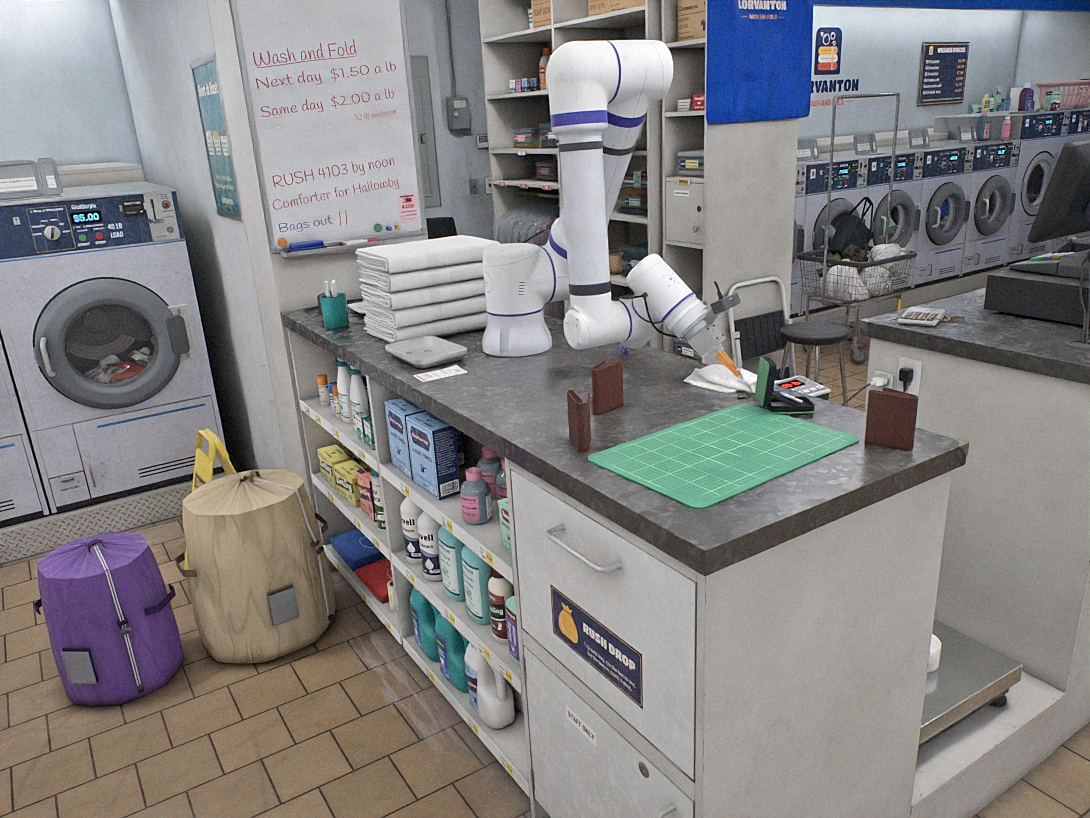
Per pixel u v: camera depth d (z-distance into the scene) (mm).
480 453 2413
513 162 5570
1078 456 2034
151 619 2658
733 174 4017
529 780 2064
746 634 1377
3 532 3556
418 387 2077
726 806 1475
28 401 3501
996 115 7448
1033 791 2136
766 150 4092
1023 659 2280
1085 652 2205
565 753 1852
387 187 3102
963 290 7385
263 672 2775
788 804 1585
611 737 1655
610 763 1683
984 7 7212
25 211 3326
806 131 8042
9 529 3566
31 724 2590
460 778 2283
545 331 2352
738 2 3741
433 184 6021
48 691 2740
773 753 1512
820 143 7227
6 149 4704
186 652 2905
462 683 2408
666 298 1939
